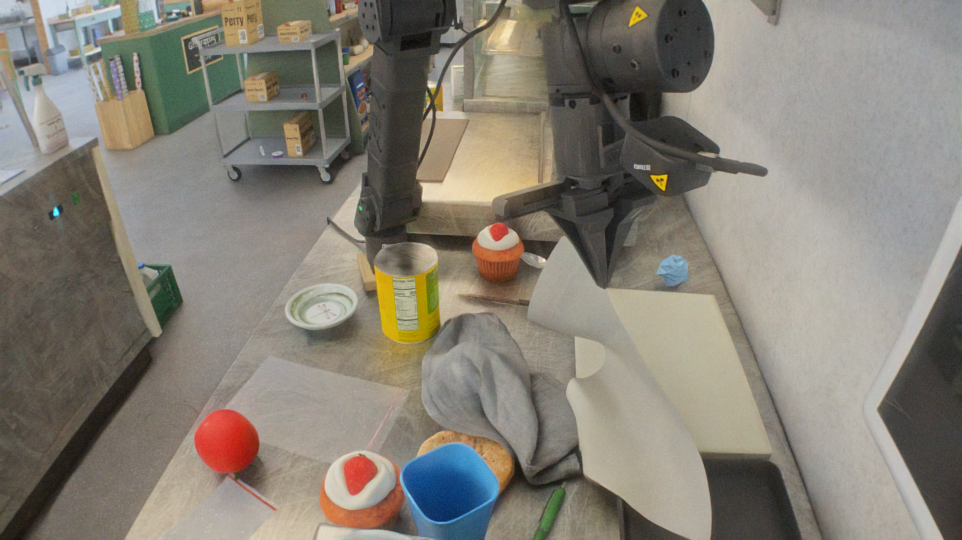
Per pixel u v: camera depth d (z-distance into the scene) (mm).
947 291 112
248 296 2313
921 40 337
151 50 3903
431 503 440
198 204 3107
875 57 402
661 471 470
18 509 1212
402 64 559
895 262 379
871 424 141
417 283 628
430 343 674
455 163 970
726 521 447
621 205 401
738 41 747
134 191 3309
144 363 1905
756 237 676
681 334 670
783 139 599
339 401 590
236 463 468
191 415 1725
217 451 460
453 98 1567
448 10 540
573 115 363
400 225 762
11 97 1359
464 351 562
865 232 425
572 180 390
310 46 2832
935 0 316
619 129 359
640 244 881
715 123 859
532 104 1230
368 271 781
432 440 509
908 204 363
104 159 3878
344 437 547
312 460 521
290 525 458
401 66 560
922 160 345
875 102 406
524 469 483
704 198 910
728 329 695
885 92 390
